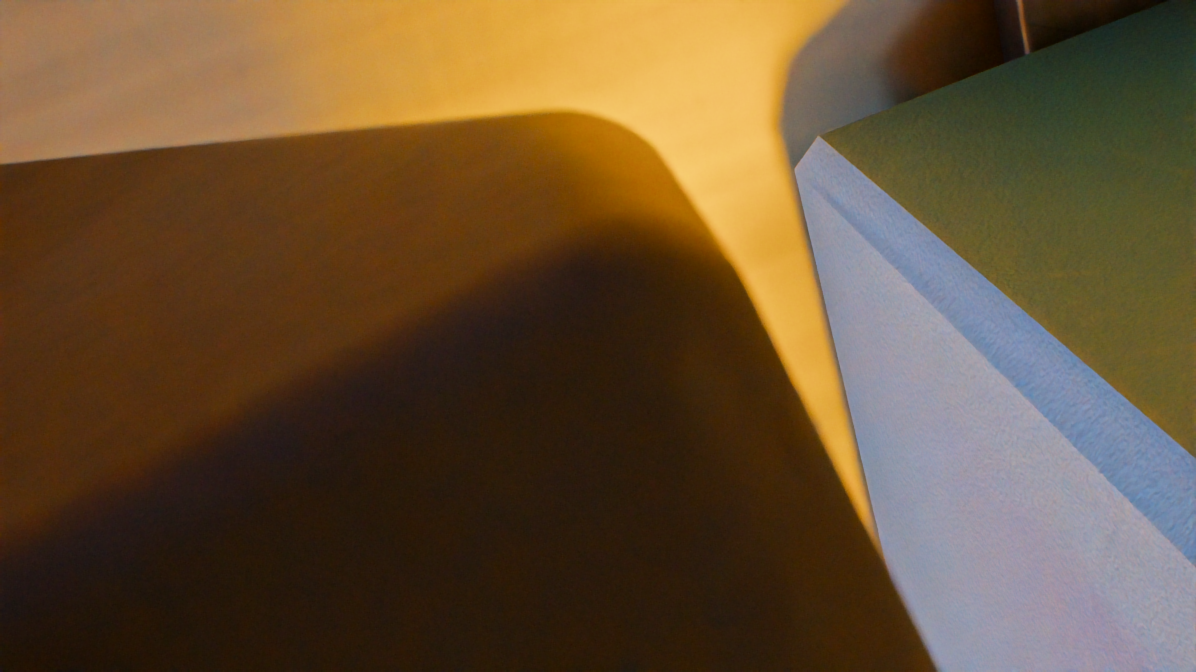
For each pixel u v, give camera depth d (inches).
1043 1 7.88
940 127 7.51
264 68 7.26
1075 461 6.45
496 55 7.53
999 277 6.80
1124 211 6.94
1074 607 6.90
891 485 8.15
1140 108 7.37
